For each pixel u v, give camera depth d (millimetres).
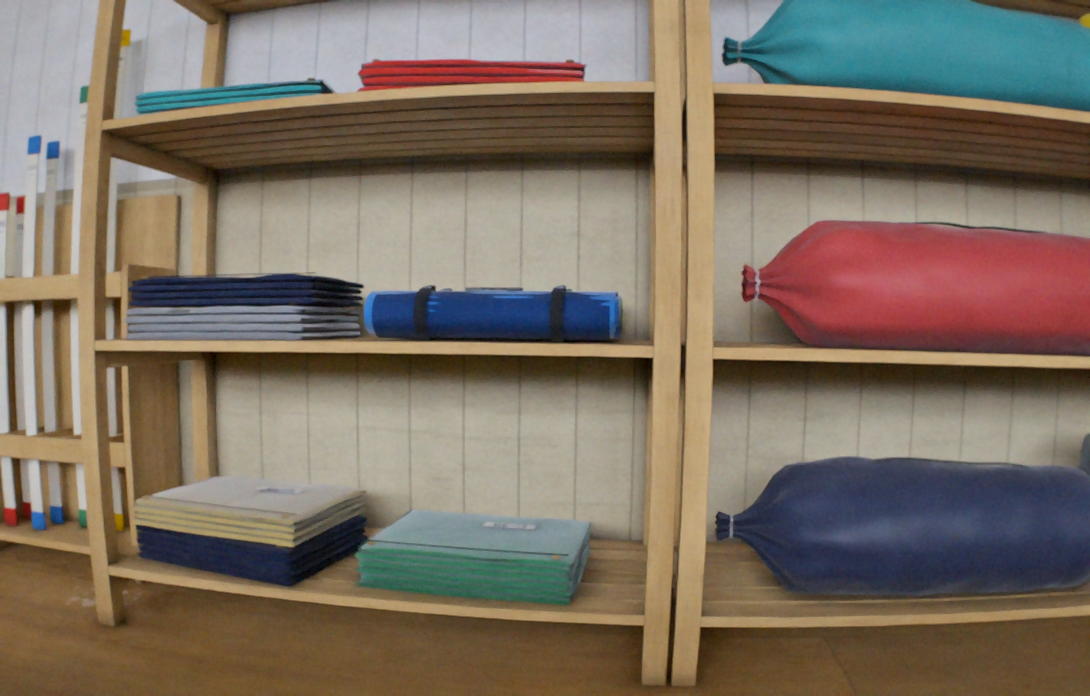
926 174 1691
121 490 1973
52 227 1889
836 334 1329
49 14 1934
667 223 1284
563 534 1559
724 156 1747
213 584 1437
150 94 1410
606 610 1365
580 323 1376
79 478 1930
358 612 1683
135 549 1599
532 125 1526
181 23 1883
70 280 1722
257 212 1891
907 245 1282
